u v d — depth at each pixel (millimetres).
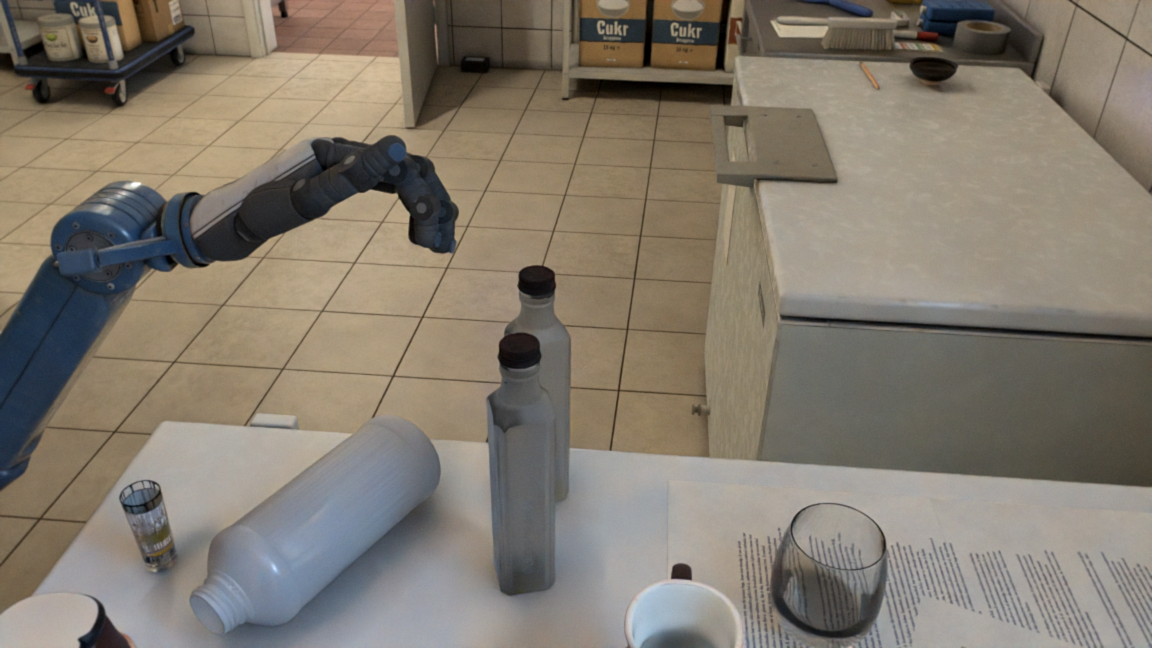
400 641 713
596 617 736
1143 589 770
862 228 1350
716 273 2250
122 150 3740
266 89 4398
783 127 1667
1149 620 743
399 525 816
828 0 2463
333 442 909
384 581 763
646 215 3327
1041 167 1556
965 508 848
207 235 769
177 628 719
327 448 902
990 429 1279
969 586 770
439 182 772
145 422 2292
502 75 4642
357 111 4170
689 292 2874
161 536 746
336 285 2870
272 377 2459
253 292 2825
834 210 1400
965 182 1498
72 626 551
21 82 4416
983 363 1223
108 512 823
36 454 2184
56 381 857
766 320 1329
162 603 739
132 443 2224
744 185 1500
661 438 2277
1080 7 1873
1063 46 1938
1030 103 1830
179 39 4519
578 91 4458
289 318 2705
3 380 859
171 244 777
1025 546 809
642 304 2809
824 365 1245
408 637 716
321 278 2904
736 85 2038
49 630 550
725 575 775
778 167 1512
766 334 1321
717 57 4466
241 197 753
